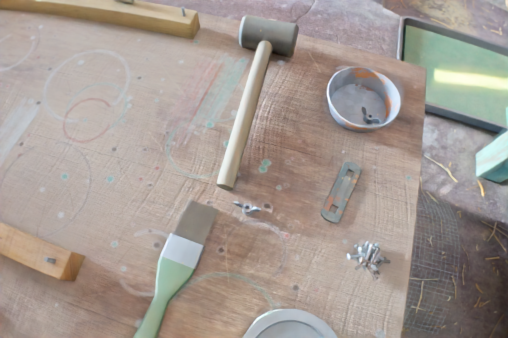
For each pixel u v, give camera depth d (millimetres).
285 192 455
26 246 371
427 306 791
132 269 404
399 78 547
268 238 428
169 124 492
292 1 1217
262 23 509
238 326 383
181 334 377
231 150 447
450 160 964
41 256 368
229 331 381
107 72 528
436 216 889
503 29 1331
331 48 568
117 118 493
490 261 842
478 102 1020
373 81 520
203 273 406
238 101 513
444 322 775
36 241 375
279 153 479
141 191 447
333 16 1193
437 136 996
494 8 1392
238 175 462
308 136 493
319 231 434
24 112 492
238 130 457
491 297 802
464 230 876
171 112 500
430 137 993
